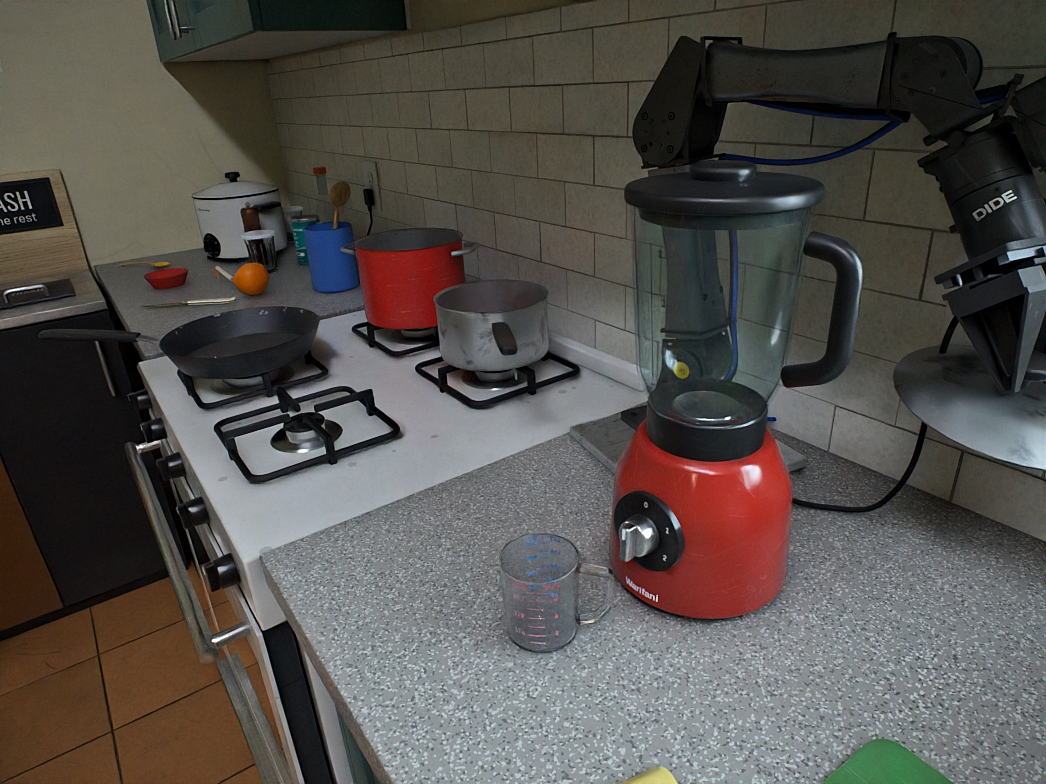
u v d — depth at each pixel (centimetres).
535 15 107.5
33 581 182.7
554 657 56.9
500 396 103.0
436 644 58.8
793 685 53.0
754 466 55.7
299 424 95.2
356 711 52.7
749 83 63.3
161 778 146.8
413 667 56.5
